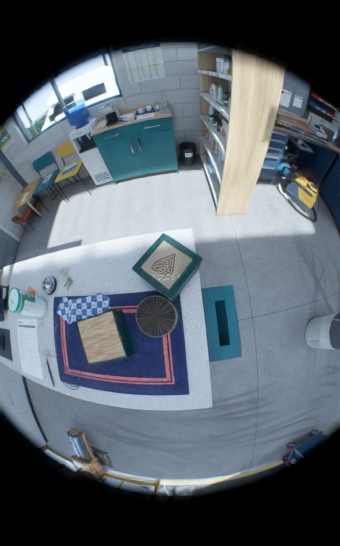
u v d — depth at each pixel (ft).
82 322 1.572
